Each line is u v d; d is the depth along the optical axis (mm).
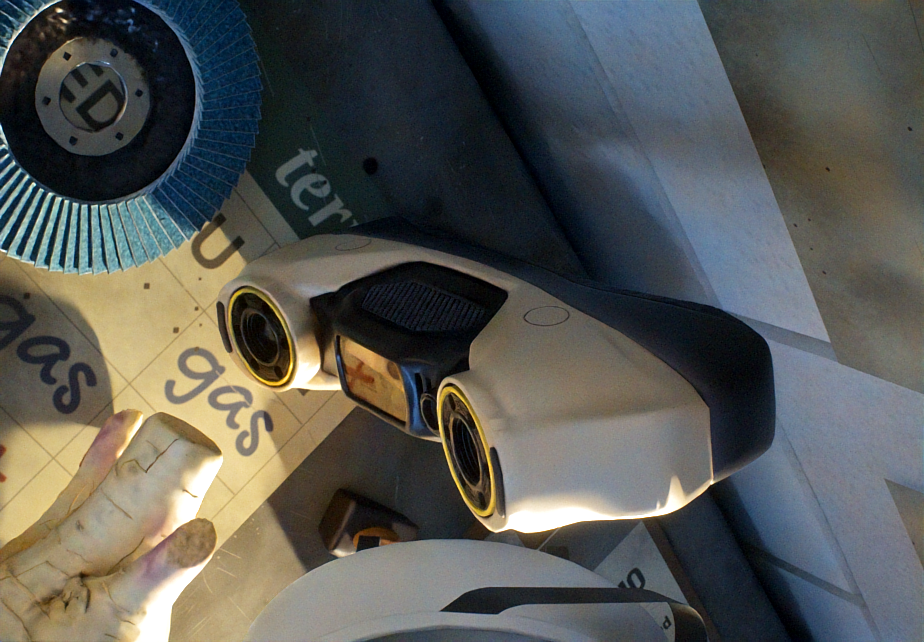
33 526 409
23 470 420
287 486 481
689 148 444
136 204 410
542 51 473
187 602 468
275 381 414
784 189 414
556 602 169
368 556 202
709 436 302
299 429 478
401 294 382
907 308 409
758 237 452
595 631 184
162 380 441
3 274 401
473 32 501
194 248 437
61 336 417
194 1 407
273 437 472
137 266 418
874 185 376
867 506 544
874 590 602
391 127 471
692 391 300
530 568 197
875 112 352
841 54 346
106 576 362
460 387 308
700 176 452
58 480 428
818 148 384
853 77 349
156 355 438
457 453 324
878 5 321
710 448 304
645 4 402
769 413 316
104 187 408
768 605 669
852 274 419
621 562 588
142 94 411
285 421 473
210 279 443
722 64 395
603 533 577
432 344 346
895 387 456
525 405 298
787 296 467
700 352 312
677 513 609
